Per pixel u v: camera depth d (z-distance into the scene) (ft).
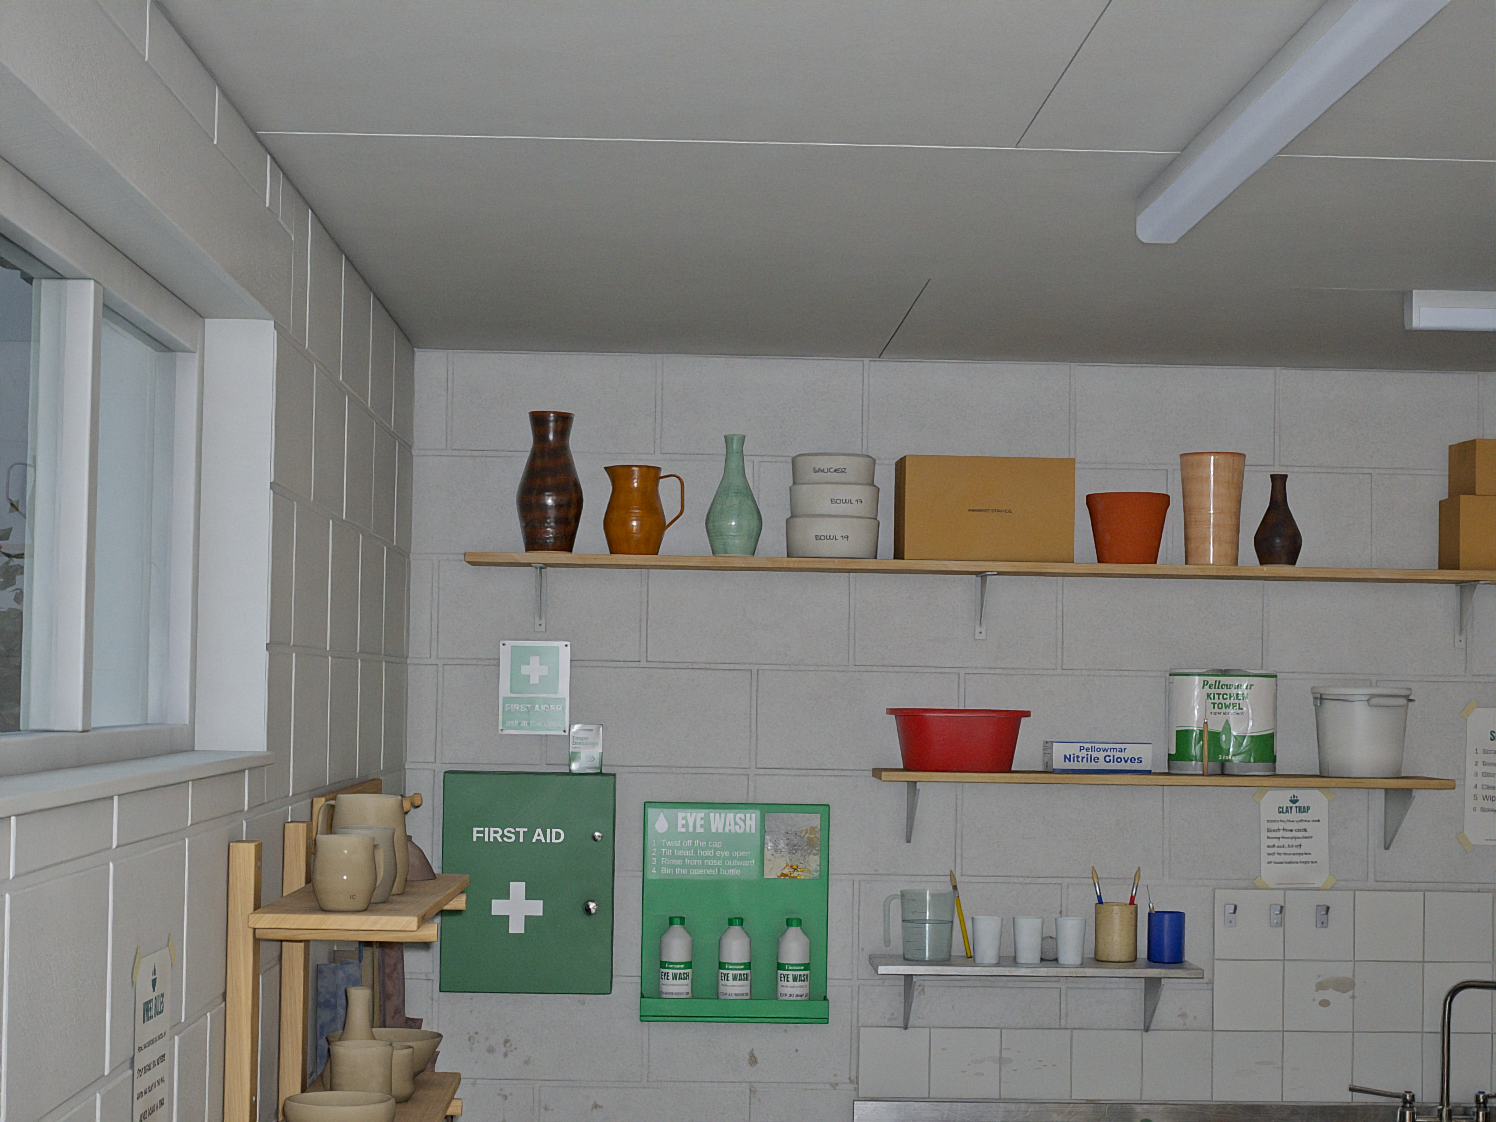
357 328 16.266
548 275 16.291
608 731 19.944
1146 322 17.884
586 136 12.144
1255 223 14.053
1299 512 20.151
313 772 14.594
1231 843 20.042
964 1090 19.885
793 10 9.815
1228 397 20.171
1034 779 19.156
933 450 20.093
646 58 10.609
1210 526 19.566
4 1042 7.796
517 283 16.638
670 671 19.974
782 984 19.651
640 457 20.041
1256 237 14.482
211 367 12.923
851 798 19.975
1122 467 20.137
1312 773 20.075
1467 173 12.596
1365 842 20.071
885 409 20.094
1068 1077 19.909
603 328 18.676
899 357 20.010
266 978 12.967
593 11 9.879
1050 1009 19.954
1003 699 20.035
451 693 19.924
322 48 10.522
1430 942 20.022
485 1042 19.833
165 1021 10.293
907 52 10.434
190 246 10.752
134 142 9.425
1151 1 9.587
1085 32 10.062
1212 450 20.150
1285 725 20.085
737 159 12.600
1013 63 10.584
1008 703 20.035
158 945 10.155
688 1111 19.854
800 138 12.109
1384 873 20.061
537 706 19.929
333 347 15.135
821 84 11.016
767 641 20.004
